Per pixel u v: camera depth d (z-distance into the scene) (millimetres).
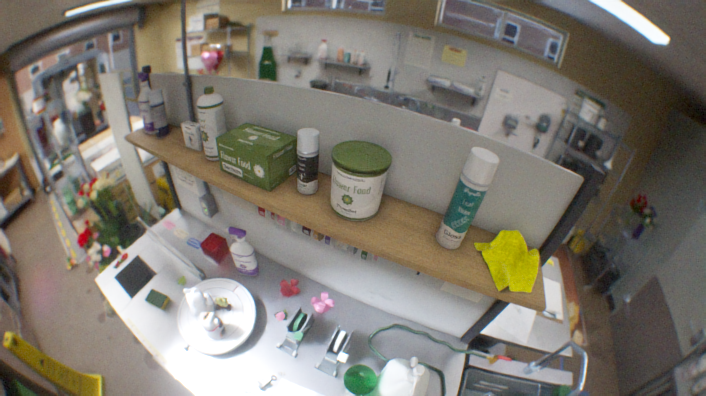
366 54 2877
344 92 3249
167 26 3618
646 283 1567
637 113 1760
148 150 775
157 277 966
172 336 780
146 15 3015
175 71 4216
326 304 1040
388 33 2631
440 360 888
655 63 1165
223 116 697
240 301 934
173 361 703
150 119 820
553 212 541
